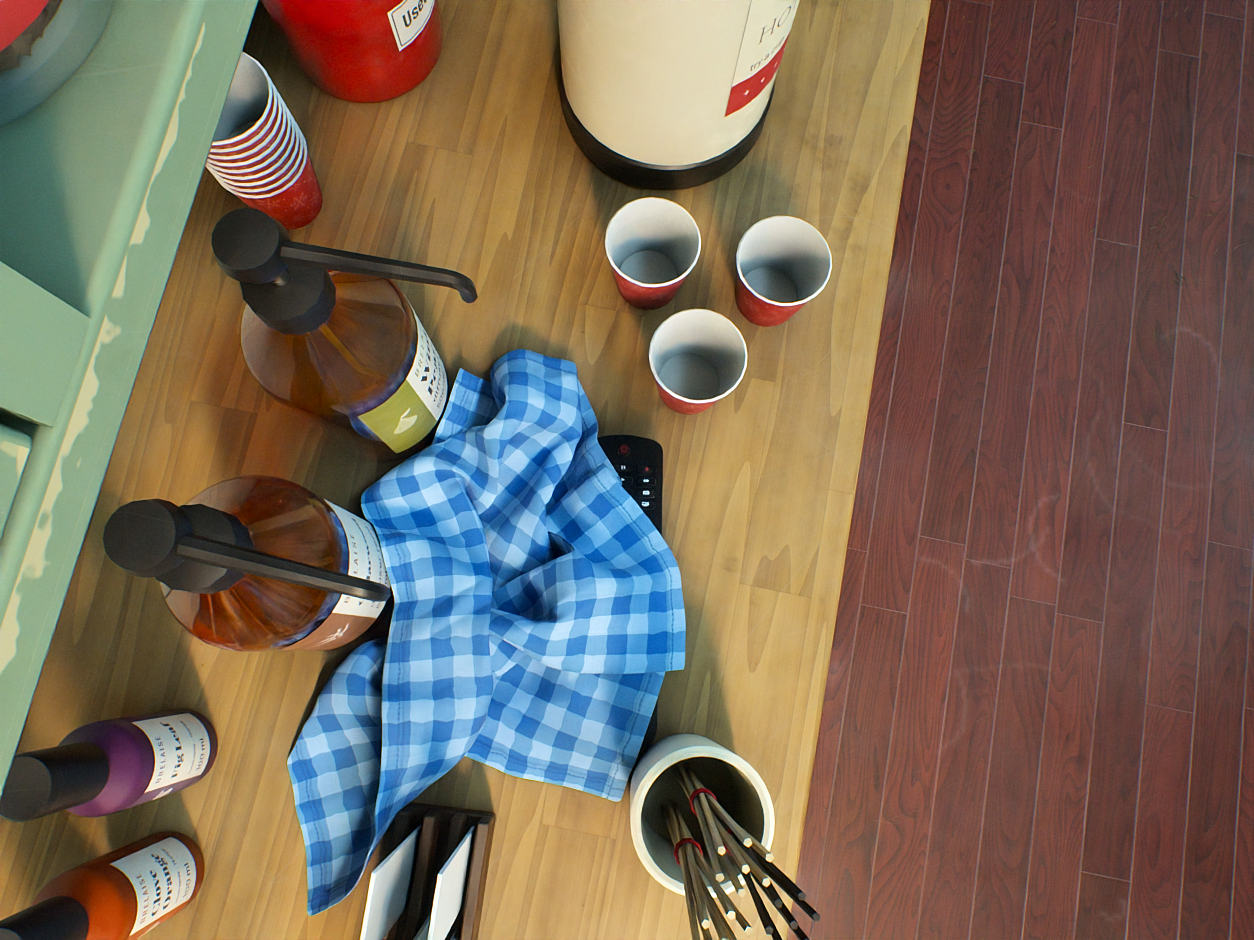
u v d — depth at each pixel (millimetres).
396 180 582
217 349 556
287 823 505
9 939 359
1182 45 1613
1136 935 1321
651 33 439
